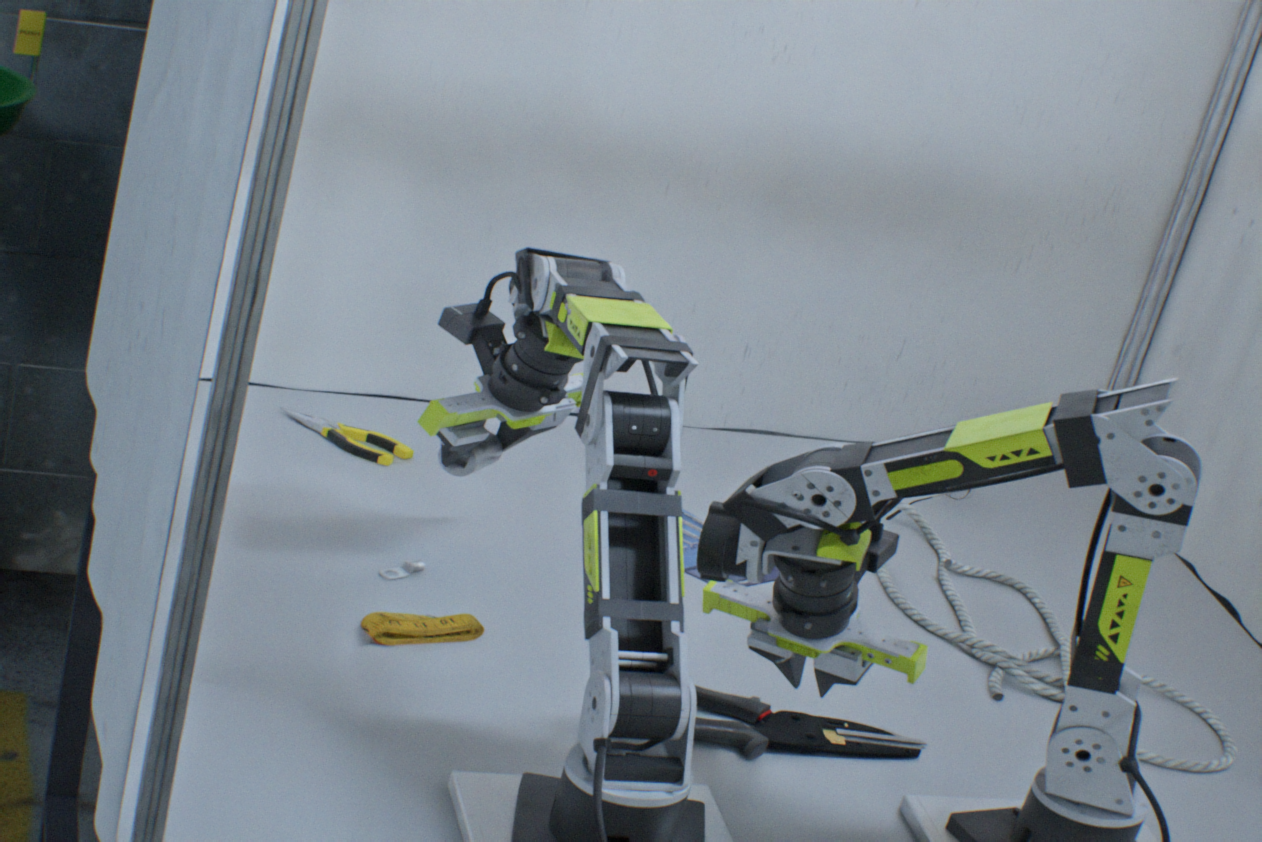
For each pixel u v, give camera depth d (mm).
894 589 2418
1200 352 2702
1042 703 2258
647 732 1792
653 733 1794
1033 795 1909
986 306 2772
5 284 3498
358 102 2496
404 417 2628
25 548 3720
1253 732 2281
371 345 2643
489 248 2611
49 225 3467
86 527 2630
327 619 2147
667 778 1790
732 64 2559
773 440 2773
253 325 1452
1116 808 1878
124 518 1837
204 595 1539
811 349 2753
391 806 1870
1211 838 2065
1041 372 2821
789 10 2540
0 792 3134
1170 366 2761
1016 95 2643
